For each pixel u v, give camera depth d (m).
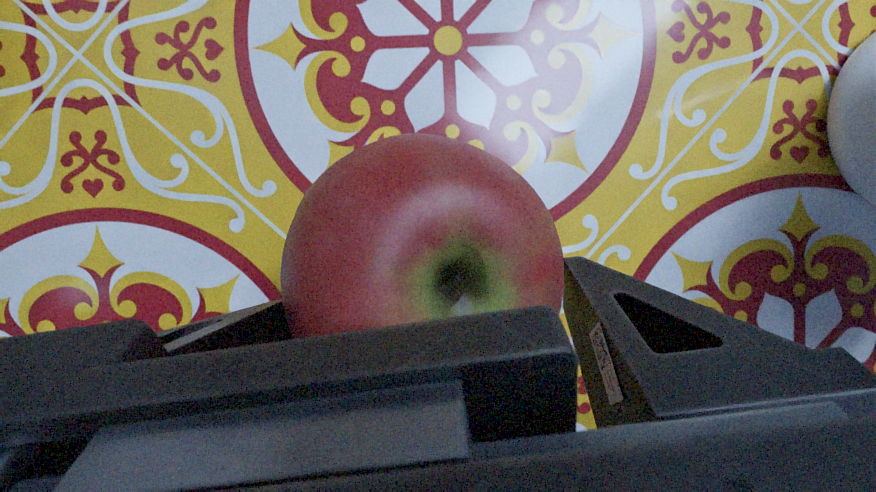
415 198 0.073
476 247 0.078
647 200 0.138
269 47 0.132
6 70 0.130
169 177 0.134
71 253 0.134
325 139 0.134
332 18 0.132
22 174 0.132
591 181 0.137
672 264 0.140
